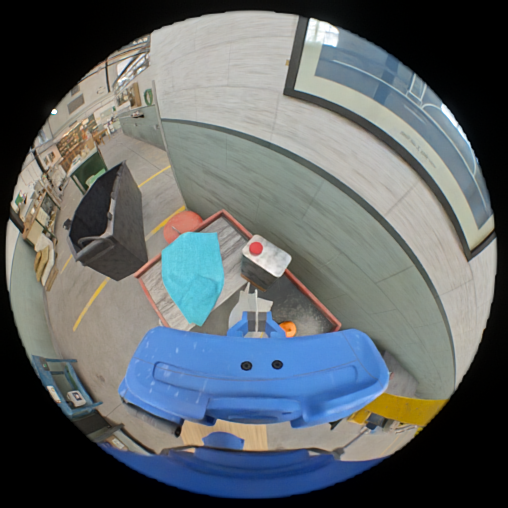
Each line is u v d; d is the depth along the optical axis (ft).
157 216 5.312
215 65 0.699
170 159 3.246
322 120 0.855
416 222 0.794
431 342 0.975
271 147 1.444
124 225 3.372
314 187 1.489
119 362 2.825
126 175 4.047
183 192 4.351
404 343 1.683
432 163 0.345
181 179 3.735
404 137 0.427
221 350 0.313
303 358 0.281
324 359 0.268
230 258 1.792
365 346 0.265
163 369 0.239
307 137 1.090
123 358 2.942
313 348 0.305
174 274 1.610
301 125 1.021
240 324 0.442
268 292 1.669
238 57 0.545
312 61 0.357
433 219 0.606
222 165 2.234
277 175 1.716
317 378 0.229
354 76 0.298
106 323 3.308
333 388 0.194
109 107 8.884
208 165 2.471
